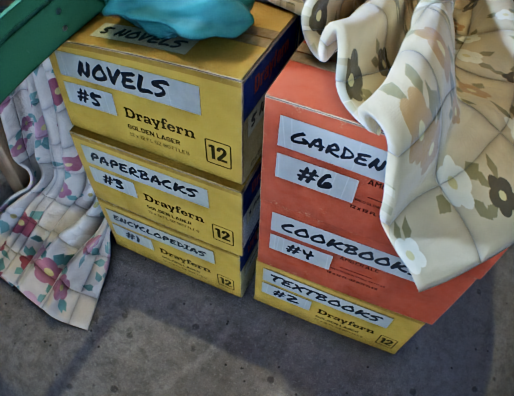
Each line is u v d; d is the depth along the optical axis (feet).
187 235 2.685
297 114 1.545
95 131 2.304
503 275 3.231
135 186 2.487
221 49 1.715
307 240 2.178
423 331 2.950
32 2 1.490
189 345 2.875
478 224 1.306
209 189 2.177
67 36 1.785
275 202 2.018
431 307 2.177
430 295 2.094
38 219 3.387
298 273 2.488
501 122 1.319
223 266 2.815
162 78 1.752
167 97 1.833
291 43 2.037
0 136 2.918
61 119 2.869
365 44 1.362
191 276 3.187
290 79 1.592
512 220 1.245
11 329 2.833
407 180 1.226
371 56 1.415
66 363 2.721
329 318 2.808
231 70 1.620
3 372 2.596
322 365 2.804
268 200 2.030
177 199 2.392
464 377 2.700
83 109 2.188
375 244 1.966
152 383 2.688
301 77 1.602
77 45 1.802
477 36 1.674
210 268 2.927
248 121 1.832
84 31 1.844
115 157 2.328
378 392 2.672
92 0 1.815
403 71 1.112
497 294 3.121
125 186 2.538
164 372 2.743
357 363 2.810
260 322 3.000
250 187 2.202
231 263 2.725
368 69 1.421
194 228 2.572
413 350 2.859
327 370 2.781
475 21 1.751
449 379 2.701
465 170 1.300
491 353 2.801
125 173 2.417
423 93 1.088
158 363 2.781
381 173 1.581
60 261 3.105
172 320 2.987
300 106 1.514
